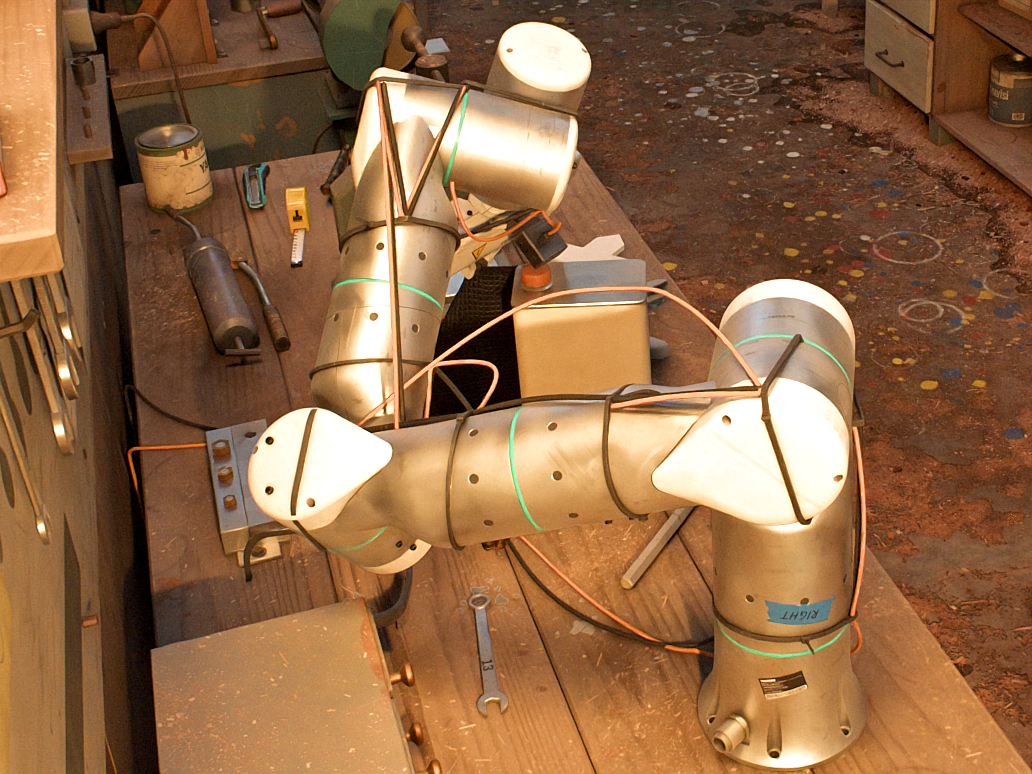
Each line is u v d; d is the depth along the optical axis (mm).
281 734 1245
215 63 3156
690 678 1497
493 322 1378
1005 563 2963
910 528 3063
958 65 4540
